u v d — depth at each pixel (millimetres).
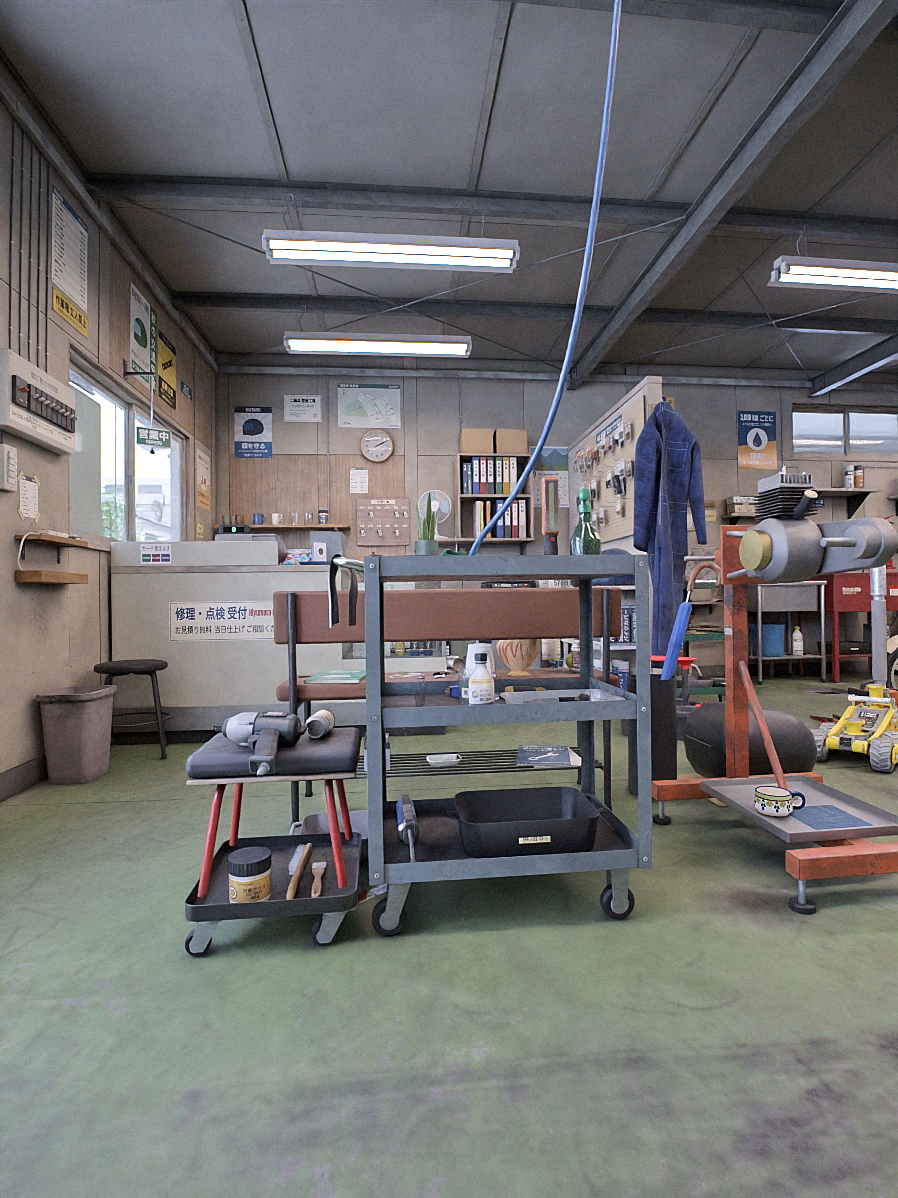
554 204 3025
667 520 3270
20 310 2266
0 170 2146
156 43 2108
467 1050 924
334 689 1913
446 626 1933
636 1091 837
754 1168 714
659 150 2679
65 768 2329
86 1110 811
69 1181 706
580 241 3380
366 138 2590
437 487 4989
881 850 1332
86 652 2756
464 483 4776
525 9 2012
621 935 1239
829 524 1559
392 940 1234
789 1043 921
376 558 1212
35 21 2003
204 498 4512
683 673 2998
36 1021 989
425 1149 752
